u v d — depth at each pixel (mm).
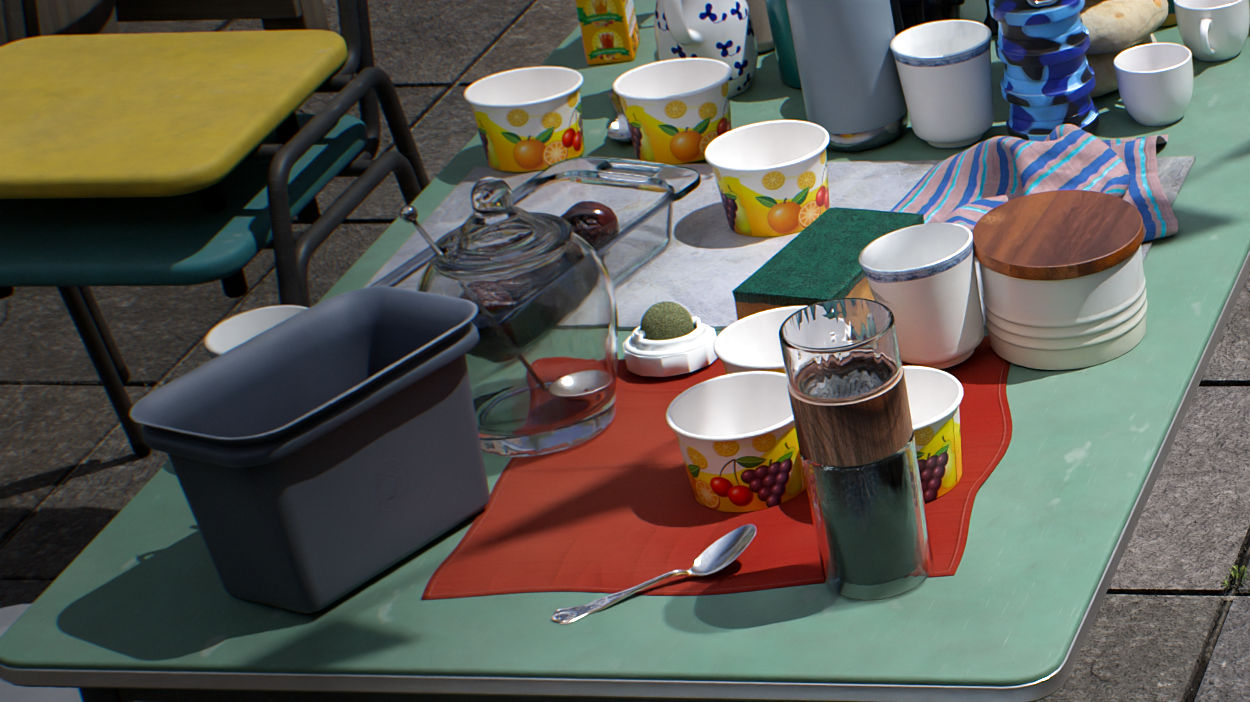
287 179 3629
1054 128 2882
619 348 2651
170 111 3696
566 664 2250
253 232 3646
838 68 2891
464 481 2413
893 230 2661
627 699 2295
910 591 2284
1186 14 2999
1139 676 3588
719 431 2456
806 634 2251
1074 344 2526
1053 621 2231
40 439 4346
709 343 2599
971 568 2302
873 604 2275
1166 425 2450
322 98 5261
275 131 3882
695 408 2440
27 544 4106
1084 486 2383
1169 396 2486
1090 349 2531
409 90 5252
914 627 2244
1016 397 2510
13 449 4329
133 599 2388
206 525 2341
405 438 2362
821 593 2295
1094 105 2966
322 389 2423
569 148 2968
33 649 2343
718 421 2454
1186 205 2768
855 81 2897
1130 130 2911
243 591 2358
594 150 2997
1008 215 2565
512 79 3010
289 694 2350
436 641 2294
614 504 2430
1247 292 4346
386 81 3846
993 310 2540
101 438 4335
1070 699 3564
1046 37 2848
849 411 2207
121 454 4286
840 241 2654
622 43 3162
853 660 2216
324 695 2344
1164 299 2624
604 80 3137
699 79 2994
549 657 2260
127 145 3624
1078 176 2767
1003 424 2473
